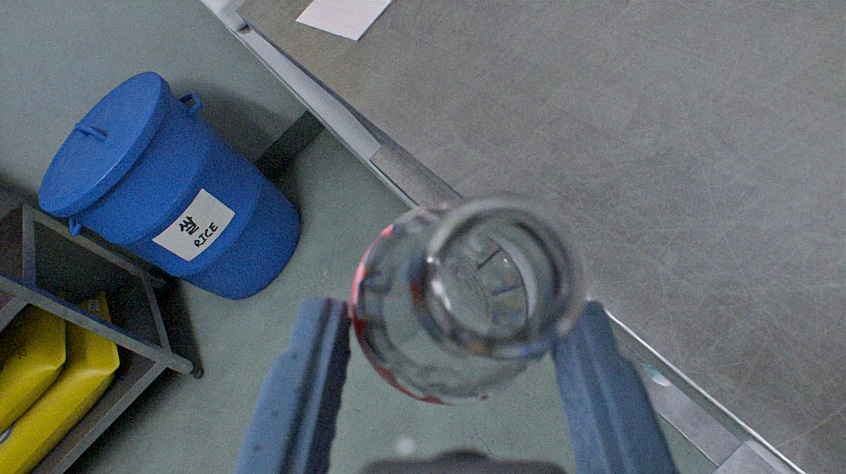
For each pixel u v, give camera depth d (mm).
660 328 305
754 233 305
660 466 105
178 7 1844
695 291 305
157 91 1604
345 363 146
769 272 291
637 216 346
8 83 1725
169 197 1621
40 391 1717
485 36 516
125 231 1642
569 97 424
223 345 1902
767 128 331
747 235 306
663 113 374
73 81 1801
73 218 1631
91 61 1800
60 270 2041
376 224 1816
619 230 347
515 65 474
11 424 1761
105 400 1817
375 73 579
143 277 2090
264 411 116
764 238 301
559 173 393
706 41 386
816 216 293
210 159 1704
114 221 1608
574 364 131
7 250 1690
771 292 286
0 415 1697
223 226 1744
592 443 114
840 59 329
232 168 1774
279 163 2238
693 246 318
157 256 1742
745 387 271
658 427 113
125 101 1694
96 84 1834
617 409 116
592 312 142
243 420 1681
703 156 343
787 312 277
